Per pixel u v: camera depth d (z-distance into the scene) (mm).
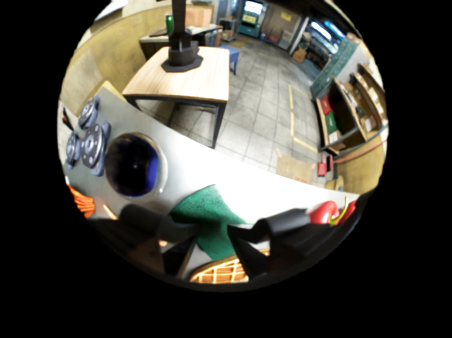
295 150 1129
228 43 2402
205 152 140
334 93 1327
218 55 512
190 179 120
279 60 2481
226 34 2217
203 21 820
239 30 3305
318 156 1136
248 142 1094
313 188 128
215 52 529
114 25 274
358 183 405
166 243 67
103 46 322
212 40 1772
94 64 331
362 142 558
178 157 131
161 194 103
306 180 945
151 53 1003
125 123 137
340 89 909
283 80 1874
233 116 1222
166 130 146
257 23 2762
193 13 739
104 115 133
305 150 1151
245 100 1376
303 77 2313
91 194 54
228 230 65
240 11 2545
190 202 85
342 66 860
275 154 1070
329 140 1105
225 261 57
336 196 115
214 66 446
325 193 122
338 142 921
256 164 991
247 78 1639
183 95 339
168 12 736
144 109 1092
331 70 1221
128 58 718
